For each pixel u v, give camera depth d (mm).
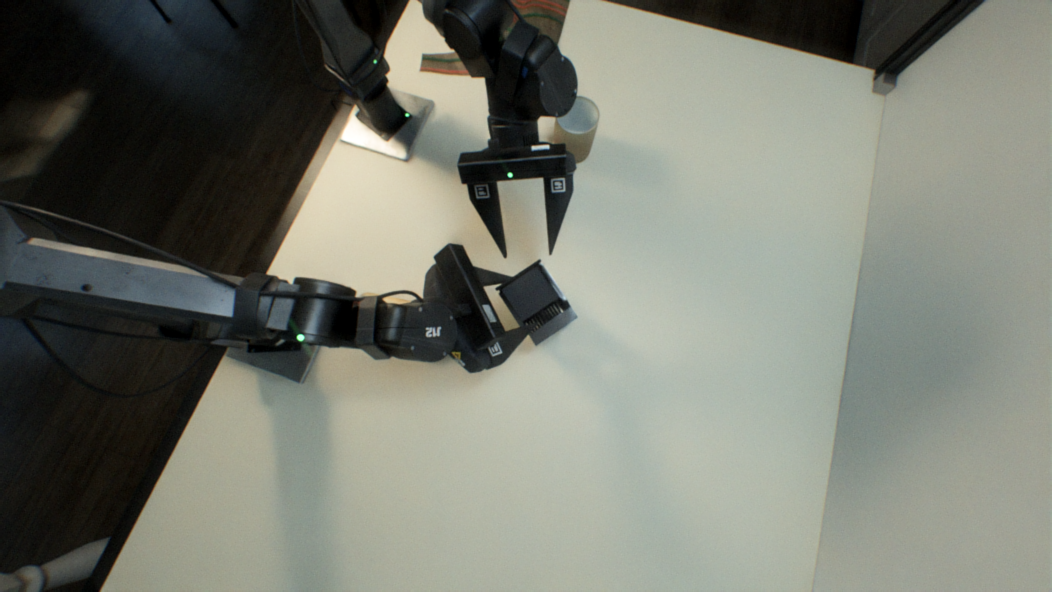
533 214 753
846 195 756
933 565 450
